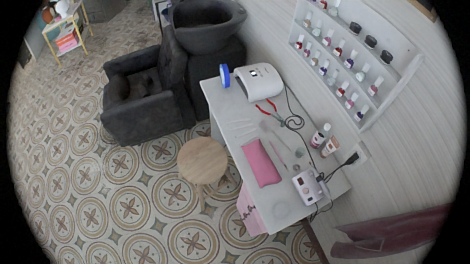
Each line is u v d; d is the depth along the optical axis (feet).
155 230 4.262
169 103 4.120
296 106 3.297
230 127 3.008
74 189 4.466
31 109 5.818
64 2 4.966
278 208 2.352
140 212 4.457
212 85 3.427
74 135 5.406
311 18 2.335
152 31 8.576
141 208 4.517
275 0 2.912
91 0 7.910
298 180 2.494
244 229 4.464
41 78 6.888
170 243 4.132
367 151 2.166
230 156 5.472
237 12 3.712
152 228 4.279
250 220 3.505
